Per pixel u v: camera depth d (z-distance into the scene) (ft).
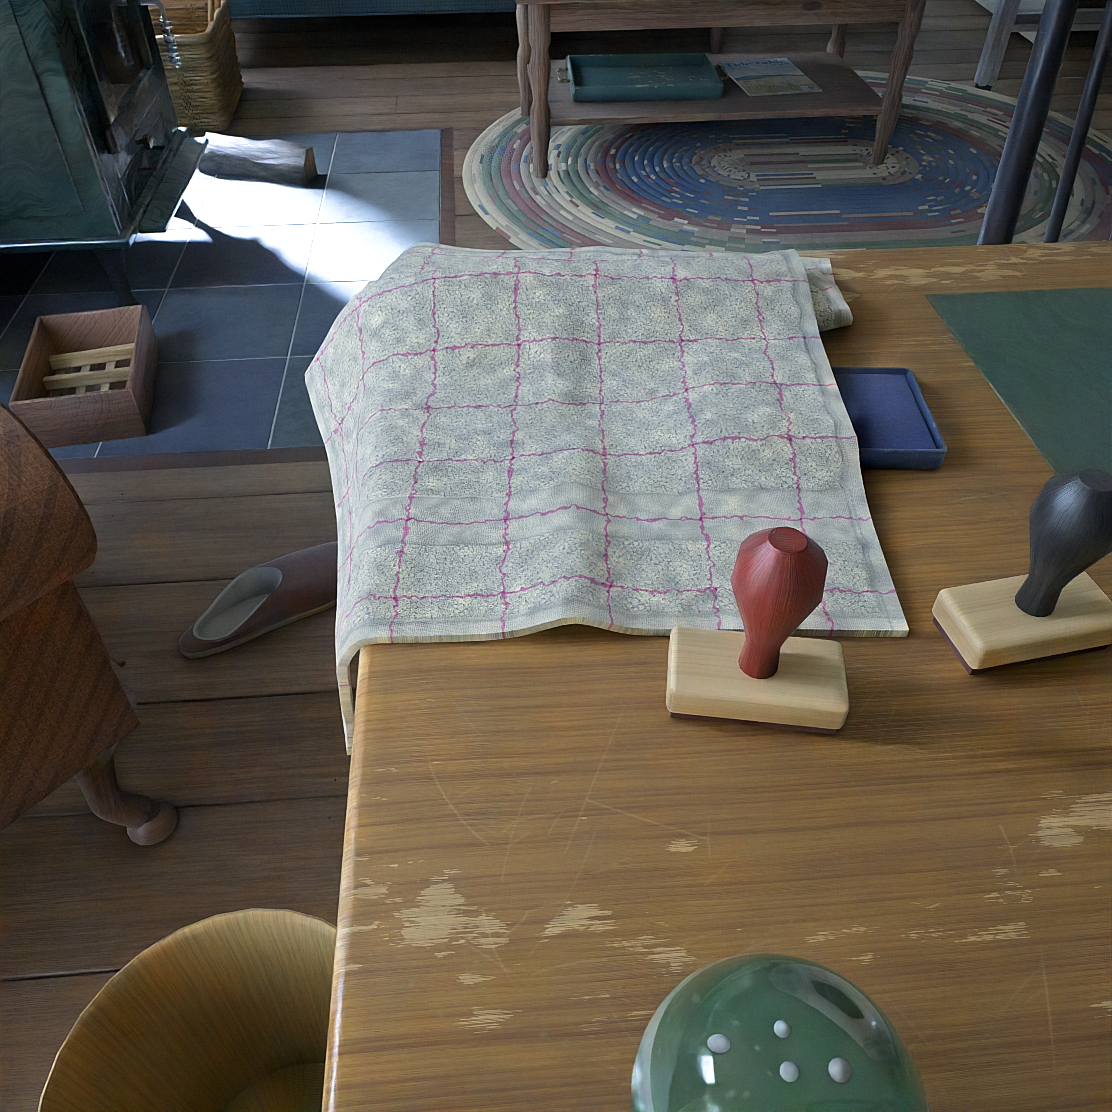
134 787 3.867
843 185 8.100
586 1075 0.833
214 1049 2.748
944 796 1.034
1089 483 1.019
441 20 11.749
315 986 2.671
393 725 1.103
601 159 8.490
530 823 1.011
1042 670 1.160
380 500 1.366
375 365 1.622
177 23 9.489
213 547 4.895
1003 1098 0.818
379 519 1.335
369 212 7.728
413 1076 0.832
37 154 5.654
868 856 0.983
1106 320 1.752
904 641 1.194
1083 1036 0.855
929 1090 0.823
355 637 1.194
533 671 1.161
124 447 5.474
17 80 5.367
